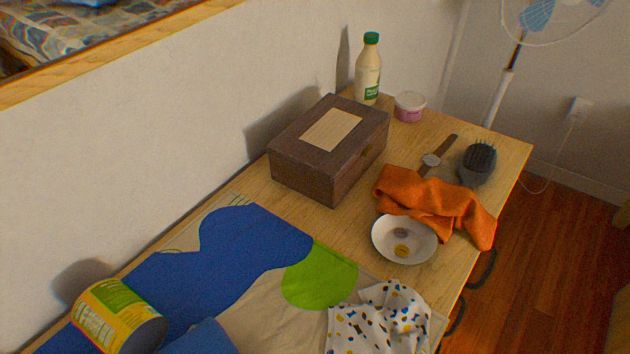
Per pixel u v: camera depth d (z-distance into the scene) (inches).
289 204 27.43
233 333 20.76
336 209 26.99
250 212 26.92
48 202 18.61
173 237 25.50
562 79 62.50
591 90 60.88
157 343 20.02
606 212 67.92
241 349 20.14
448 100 77.62
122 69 18.84
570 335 52.57
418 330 19.92
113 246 23.13
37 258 19.39
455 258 23.89
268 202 27.62
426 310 19.79
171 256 24.42
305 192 27.62
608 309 55.10
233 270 23.58
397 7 41.63
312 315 21.39
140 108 20.61
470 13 65.15
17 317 19.87
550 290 57.43
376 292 21.59
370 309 20.33
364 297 21.60
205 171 27.13
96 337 18.44
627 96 58.39
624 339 47.27
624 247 62.59
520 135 72.63
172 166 24.32
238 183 29.08
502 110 71.88
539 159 73.16
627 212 62.66
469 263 23.60
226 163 28.70
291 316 21.37
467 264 23.56
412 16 46.15
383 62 44.84
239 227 25.98
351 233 25.46
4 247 17.79
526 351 51.18
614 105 60.16
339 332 20.47
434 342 20.17
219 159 27.83
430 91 67.17
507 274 59.52
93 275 22.81
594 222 66.39
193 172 26.15
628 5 52.10
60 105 17.16
